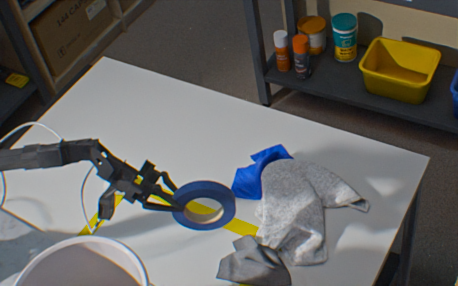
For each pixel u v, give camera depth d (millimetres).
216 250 1342
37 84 2663
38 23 2632
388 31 2645
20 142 1628
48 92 2746
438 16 2471
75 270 1106
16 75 2683
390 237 1343
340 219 1388
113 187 1097
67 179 1518
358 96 2460
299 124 1621
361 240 1342
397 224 1368
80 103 1735
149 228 1394
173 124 1648
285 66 2569
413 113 2371
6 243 1355
